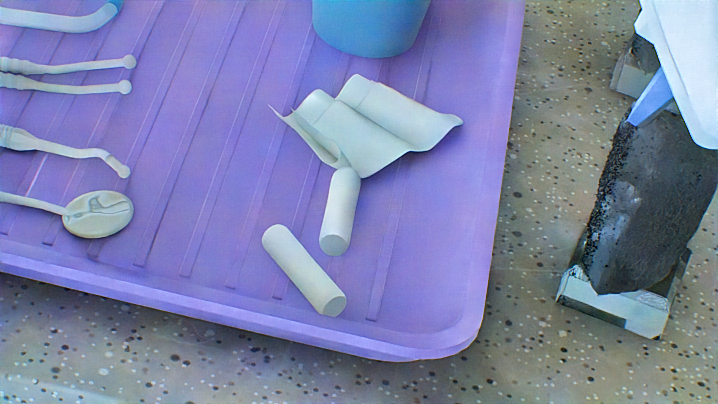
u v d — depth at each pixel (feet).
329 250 1.922
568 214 2.080
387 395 1.787
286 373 1.788
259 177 2.020
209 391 1.748
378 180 2.053
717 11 1.069
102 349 1.769
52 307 1.804
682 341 1.932
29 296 1.811
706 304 1.990
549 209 2.082
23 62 2.083
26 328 1.773
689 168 1.818
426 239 1.982
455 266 1.903
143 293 1.751
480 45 2.300
